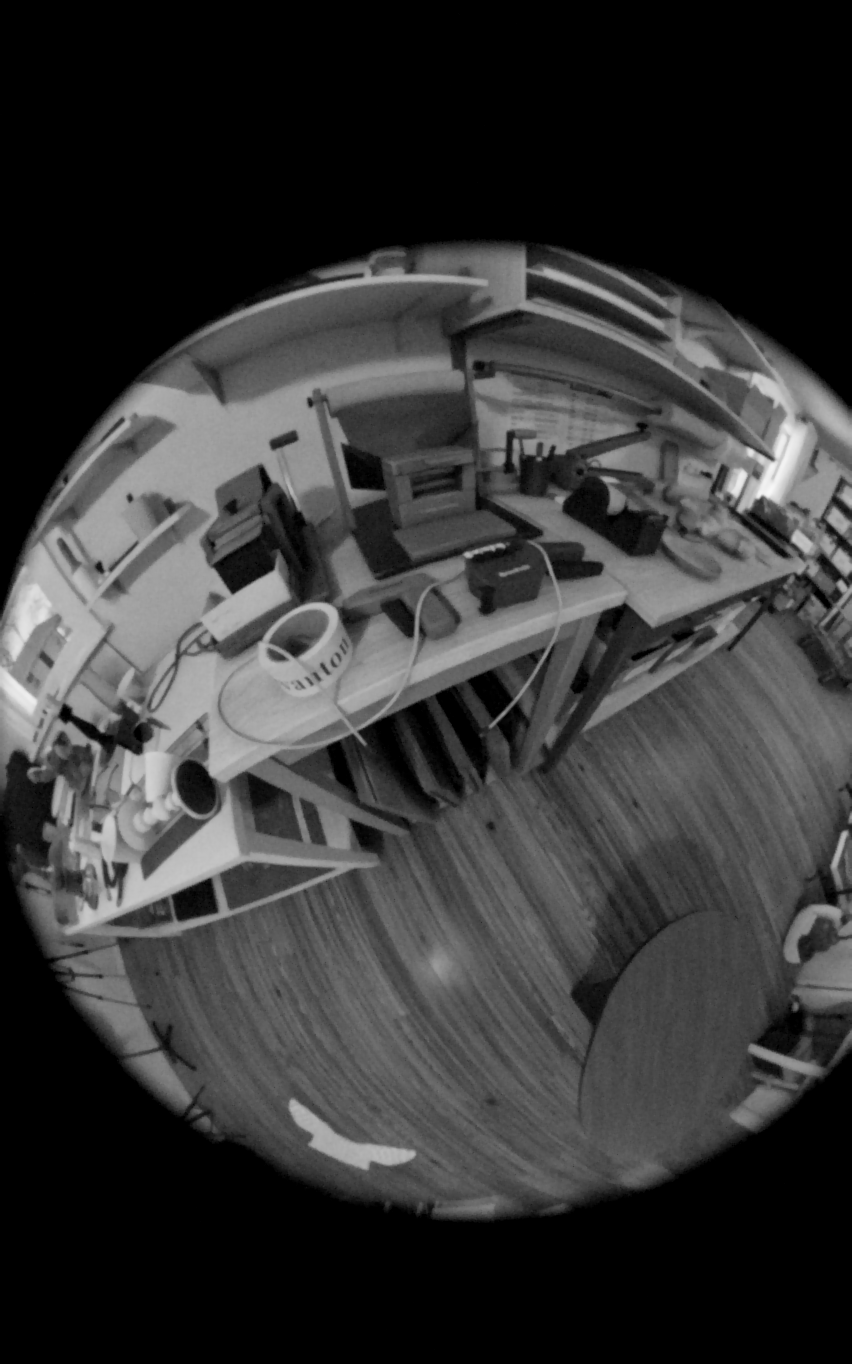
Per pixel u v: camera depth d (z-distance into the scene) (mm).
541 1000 739
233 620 275
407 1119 398
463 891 947
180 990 518
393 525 431
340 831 881
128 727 342
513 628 319
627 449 708
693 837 993
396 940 854
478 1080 552
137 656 466
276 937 809
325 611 272
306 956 789
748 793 1060
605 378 401
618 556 409
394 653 302
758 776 1097
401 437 314
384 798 619
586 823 1052
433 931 876
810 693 1376
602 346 196
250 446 300
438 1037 663
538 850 1012
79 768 274
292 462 406
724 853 942
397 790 753
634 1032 390
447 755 792
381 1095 473
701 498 817
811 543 976
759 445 419
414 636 313
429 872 978
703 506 730
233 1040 466
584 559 396
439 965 814
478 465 433
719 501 901
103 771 318
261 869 789
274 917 850
